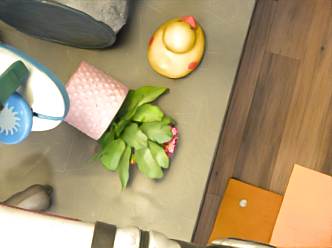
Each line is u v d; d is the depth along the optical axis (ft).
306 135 6.175
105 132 3.519
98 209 3.580
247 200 6.030
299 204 3.554
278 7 6.400
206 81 3.702
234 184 6.057
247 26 3.757
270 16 6.385
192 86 3.697
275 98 6.241
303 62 6.301
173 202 3.584
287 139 6.170
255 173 6.116
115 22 3.335
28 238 1.697
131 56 3.731
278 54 6.317
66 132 3.657
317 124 6.193
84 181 3.608
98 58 3.731
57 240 1.707
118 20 3.348
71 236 1.716
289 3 6.406
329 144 6.159
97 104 3.316
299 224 3.535
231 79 3.703
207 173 3.610
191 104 3.679
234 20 3.764
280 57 6.311
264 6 6.403
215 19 3.766
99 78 3.358
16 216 1.716
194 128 3.655
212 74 3.709
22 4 3.248
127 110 3.602
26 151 3.640
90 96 3.312
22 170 3.622
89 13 3.207
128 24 3.765
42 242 1.700
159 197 3.589
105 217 3.572
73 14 3.229
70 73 3.717
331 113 6.211
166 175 3.610
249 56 6.316
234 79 3.707
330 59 6.304
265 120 6.204
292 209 3.549
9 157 3.635
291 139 6.170
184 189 3.596
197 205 3.580
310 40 6.339
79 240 1.715
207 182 3.607
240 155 6.147
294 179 3.578
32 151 3.640
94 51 3.738
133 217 3.571
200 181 3.603
